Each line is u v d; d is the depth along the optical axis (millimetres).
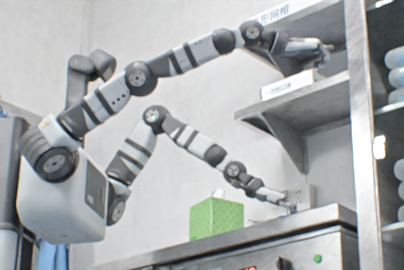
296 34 2881
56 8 3864
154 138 2616
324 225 2163
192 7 3529
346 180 2749
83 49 3915
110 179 2559
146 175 3391
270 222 2226
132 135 2592
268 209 2878
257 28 2144
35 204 2246
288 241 2194
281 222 2202
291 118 2836
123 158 2576
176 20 3571
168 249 2440
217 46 2142
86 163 2321
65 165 2221
